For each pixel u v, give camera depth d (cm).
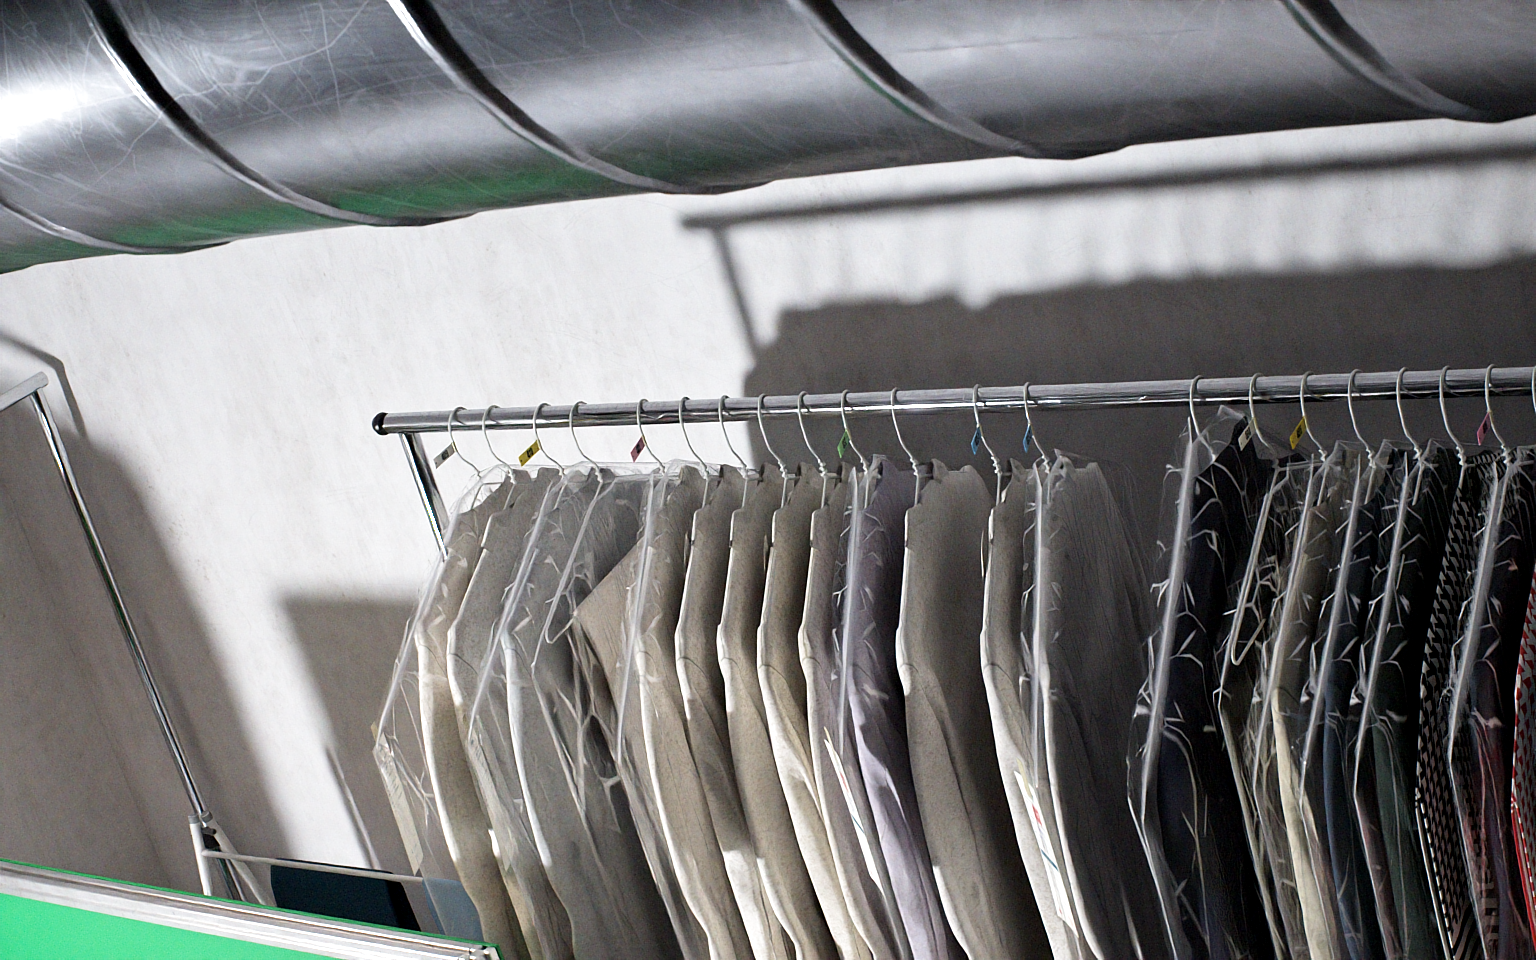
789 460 350.2
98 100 90.8
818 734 269.1
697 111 79.0
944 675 272.8
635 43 77.0
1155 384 254.9
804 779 274.1
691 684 278.1
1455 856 230.7
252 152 89.8
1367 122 72.9
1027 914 286.2
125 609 439.9
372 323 383.9
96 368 426.5
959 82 73.4
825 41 73.6
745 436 352.7
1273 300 297.8
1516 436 287.5
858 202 324.9
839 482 287.0
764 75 76.0
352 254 379.8
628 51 77.4
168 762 465.8
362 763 432.7
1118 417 317.3
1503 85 66.6
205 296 402.6
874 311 331.1
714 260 342.0
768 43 74.6
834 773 270.8
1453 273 283.1
